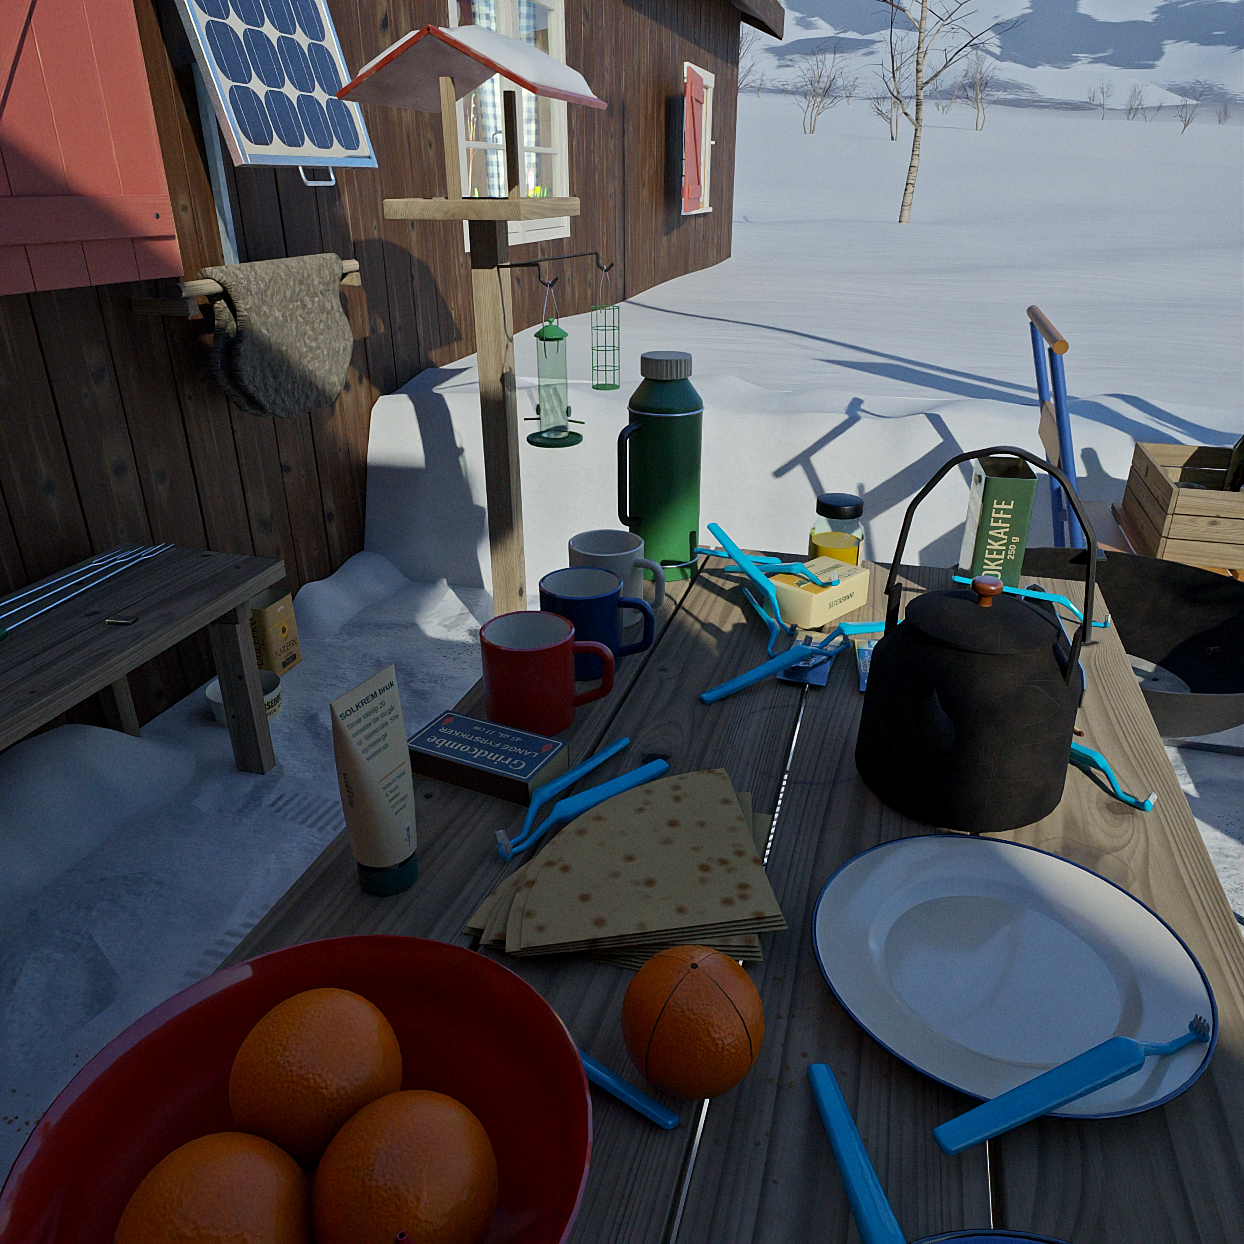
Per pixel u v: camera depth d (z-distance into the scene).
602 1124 0.477
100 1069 0.422
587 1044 0.521
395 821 0.608
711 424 2.781
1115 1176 0.451
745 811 0.686
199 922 1.641
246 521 2.511
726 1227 0.430
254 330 2.197
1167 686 1.656
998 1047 0.513
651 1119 0.470
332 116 2.253
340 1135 0.380
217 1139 0.375
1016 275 6.773
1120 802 0.723
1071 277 6.696
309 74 2.188
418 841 0.681
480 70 2.193
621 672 0.916
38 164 1.637
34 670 1.526
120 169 1.782
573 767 0.767
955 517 2.614
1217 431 2.576
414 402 2.986
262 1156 0.371
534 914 0.579
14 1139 1.269
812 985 0.559
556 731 0.809
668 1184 0.448
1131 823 0.699
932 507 2.623
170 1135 0.437
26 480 1.863
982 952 0.576
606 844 0.640
